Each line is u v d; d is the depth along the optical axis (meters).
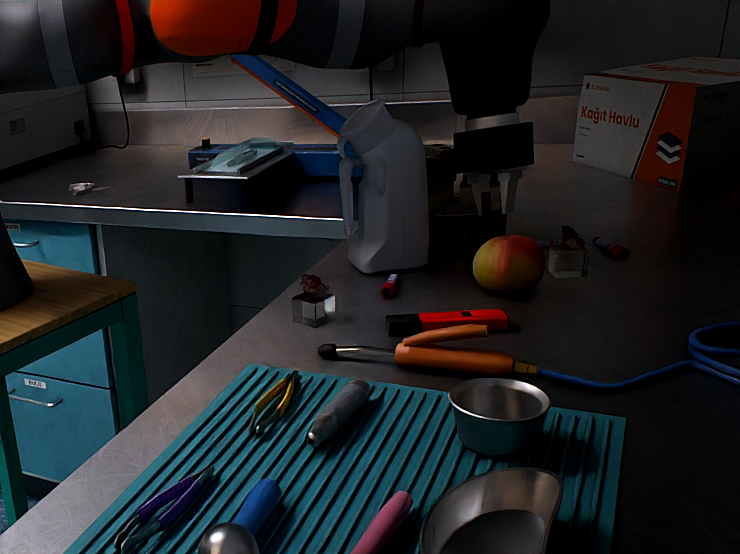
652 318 0.990
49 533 0.721
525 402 0.767
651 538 0.638
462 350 0.904
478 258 1.099
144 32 1.196
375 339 1.017
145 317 2.086
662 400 0.819
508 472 0.662
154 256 2.087
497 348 0.960
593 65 1.795
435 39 1.104
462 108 1.174
